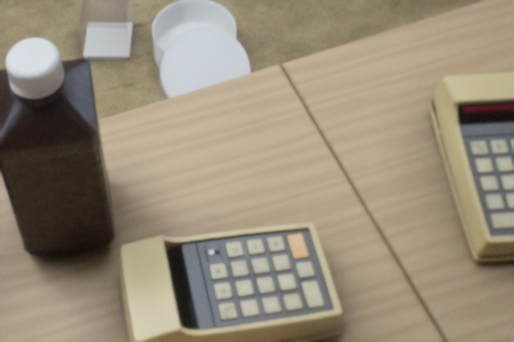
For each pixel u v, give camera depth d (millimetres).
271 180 664
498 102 659
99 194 578
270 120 699
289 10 2008
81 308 607
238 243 596
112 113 1849
